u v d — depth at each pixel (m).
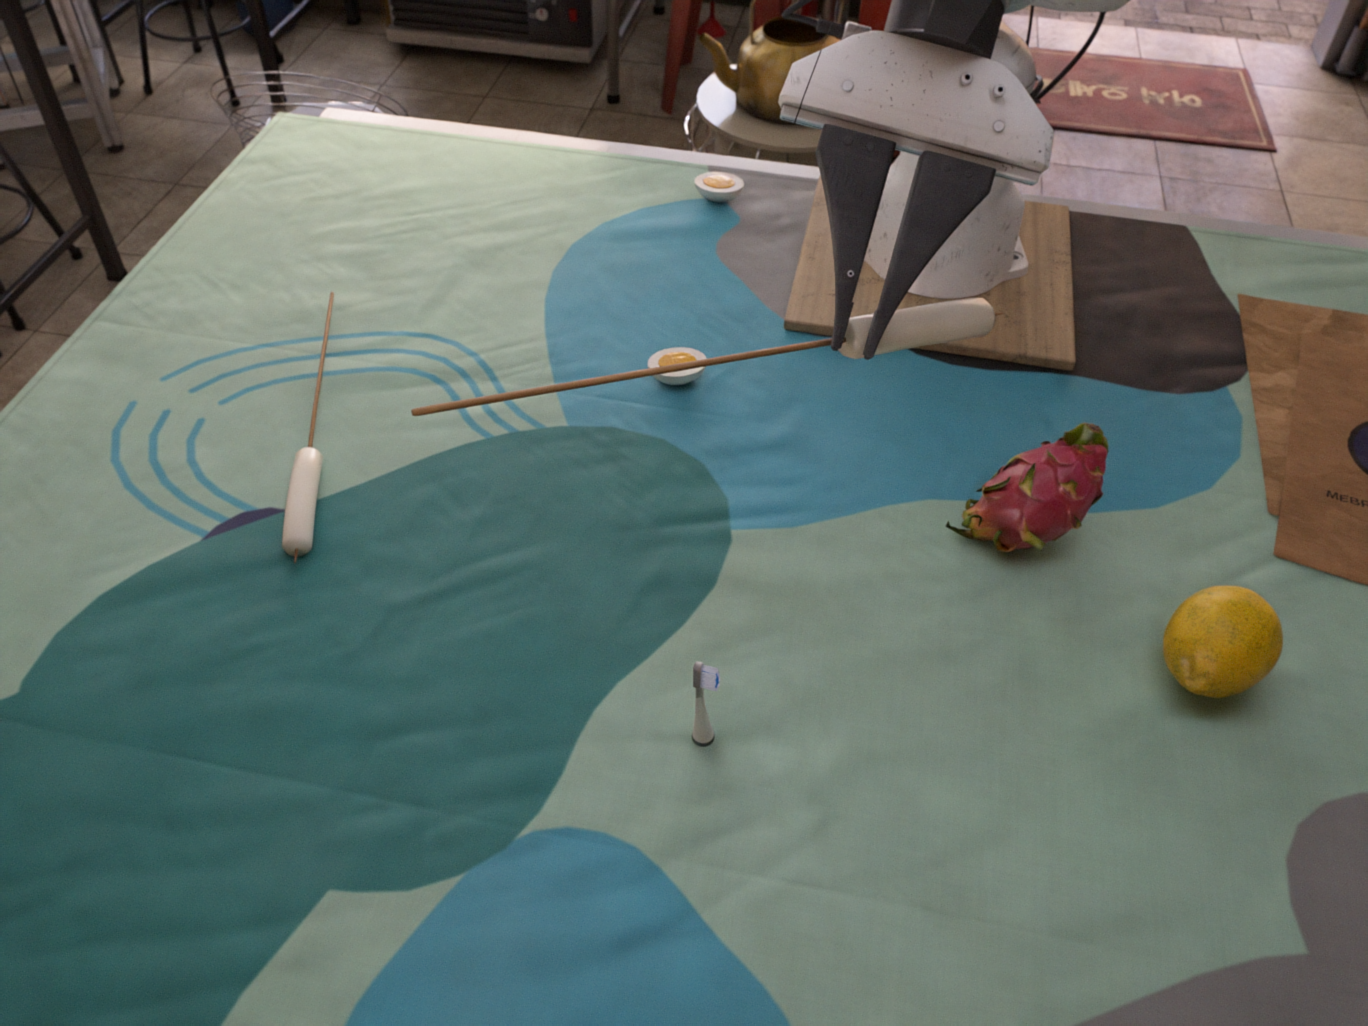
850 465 1.010
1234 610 0.813
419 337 1.123
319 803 0.776
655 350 1.115
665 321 1.147
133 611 0.885
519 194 1.303
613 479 0.993
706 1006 0.688
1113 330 1.149
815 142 1.932
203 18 3.464
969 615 0.897
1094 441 0.896
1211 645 0.805
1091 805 0.785
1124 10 3.617
